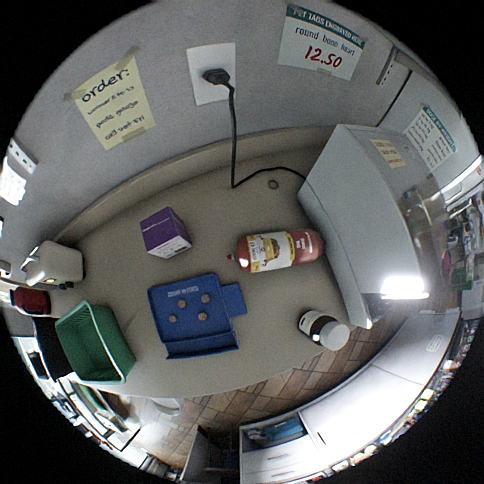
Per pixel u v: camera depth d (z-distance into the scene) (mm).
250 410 829
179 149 280
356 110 284
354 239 199
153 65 96
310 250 243
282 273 293
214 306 272
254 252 237
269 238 249
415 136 210
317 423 481
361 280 203
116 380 145
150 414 704
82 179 192
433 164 188
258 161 361
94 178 214
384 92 186
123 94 113
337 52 104
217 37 84
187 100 184
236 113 248
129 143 203
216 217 320
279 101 242
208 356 247
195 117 224
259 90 206
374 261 167
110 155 198
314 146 386
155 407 626
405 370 403
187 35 67
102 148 173
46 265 135
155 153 259
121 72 76
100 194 260
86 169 182
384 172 121
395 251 127
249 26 69
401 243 116
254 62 144
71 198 203
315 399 802
